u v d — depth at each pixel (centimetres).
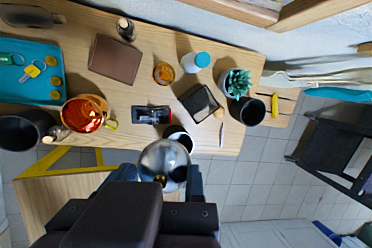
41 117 38.5
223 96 51.8
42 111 40.8
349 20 27.2
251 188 197.0
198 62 34.2
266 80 64.2
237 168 182.8
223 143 57.0
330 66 57.2
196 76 48.0
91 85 42.5
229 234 187.3
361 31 30.1
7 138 37.4
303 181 214.7
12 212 141.1
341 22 28.1
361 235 279.4
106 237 6.0
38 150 131.1
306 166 170.2
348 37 33.2
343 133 176.9
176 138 51.6
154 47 43.2
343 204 249.2
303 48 43.5
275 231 204.0
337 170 192.9
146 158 15.9
